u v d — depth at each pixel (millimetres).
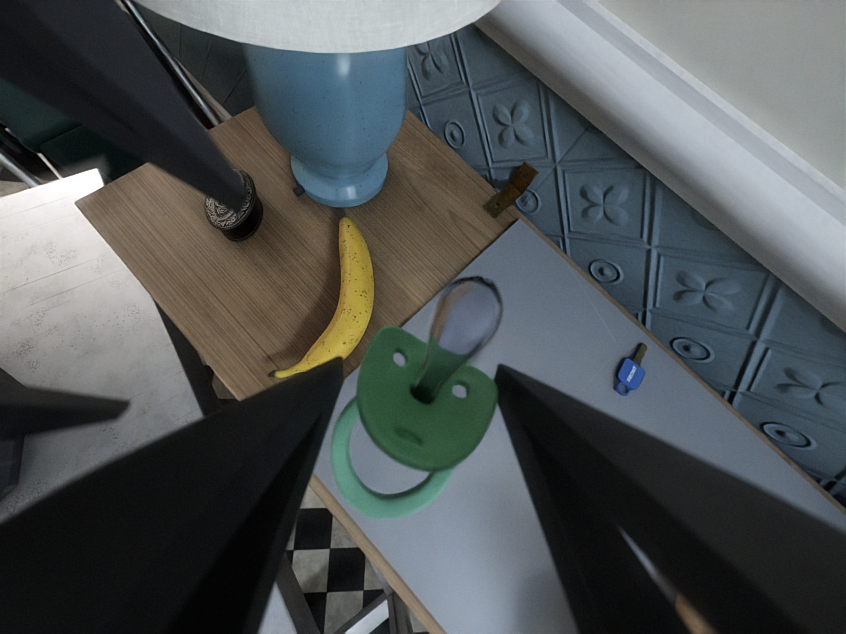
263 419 57
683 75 221
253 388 295
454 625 260
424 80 396
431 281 349
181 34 964
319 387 76
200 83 1171
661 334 386
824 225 212
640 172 286
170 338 341
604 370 340
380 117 250
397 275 346
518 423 82
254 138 373
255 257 332
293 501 67
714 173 230
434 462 71
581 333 349
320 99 221
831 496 334
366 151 270
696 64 217
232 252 330
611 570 59
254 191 318
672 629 53
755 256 257
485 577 272
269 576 59
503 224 382
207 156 56
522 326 343
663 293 348
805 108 196
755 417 367
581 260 401
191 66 1111
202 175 61
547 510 69
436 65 369
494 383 94
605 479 52
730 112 216
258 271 328
